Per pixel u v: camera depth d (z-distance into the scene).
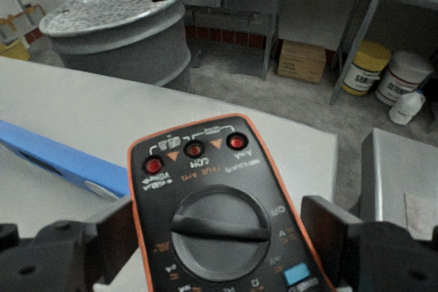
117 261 0.068
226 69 1.920
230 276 0.066
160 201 0.082
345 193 1.171
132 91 0.349
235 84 1.781
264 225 0.075
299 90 1.721
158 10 0.691
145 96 0.339
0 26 2.293
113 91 0.352
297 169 0.254
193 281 0.066
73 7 0.889
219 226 0.072
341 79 1.405
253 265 0.067
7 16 2.325
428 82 1.655
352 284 0.052
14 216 0.226
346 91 1.714
